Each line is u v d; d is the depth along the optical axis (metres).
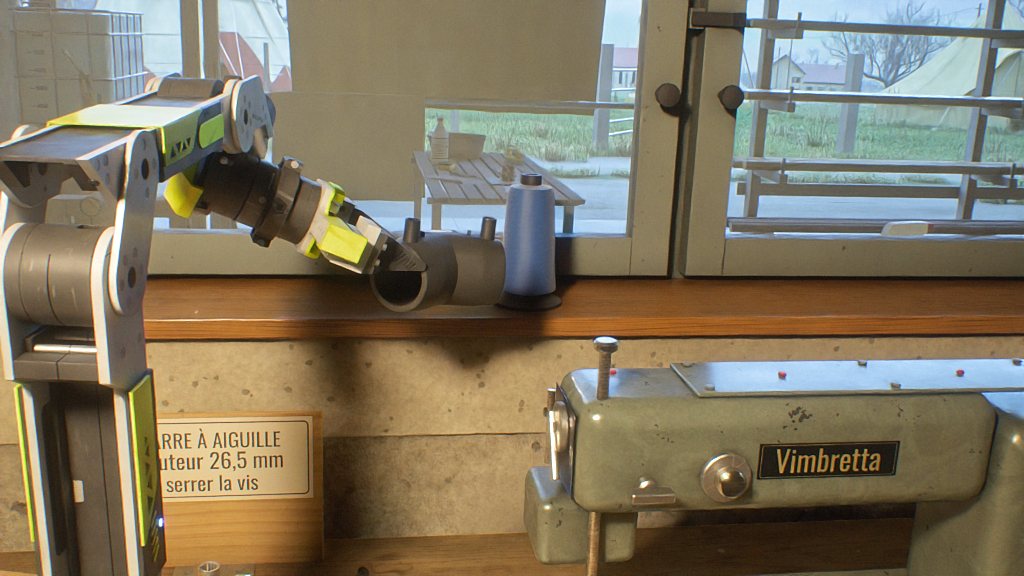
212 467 0.998
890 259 1.313
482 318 1.086
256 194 0.807
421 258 0.862
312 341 1.079
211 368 1.070
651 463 0.712
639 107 1.218
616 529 0.758
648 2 1.181
